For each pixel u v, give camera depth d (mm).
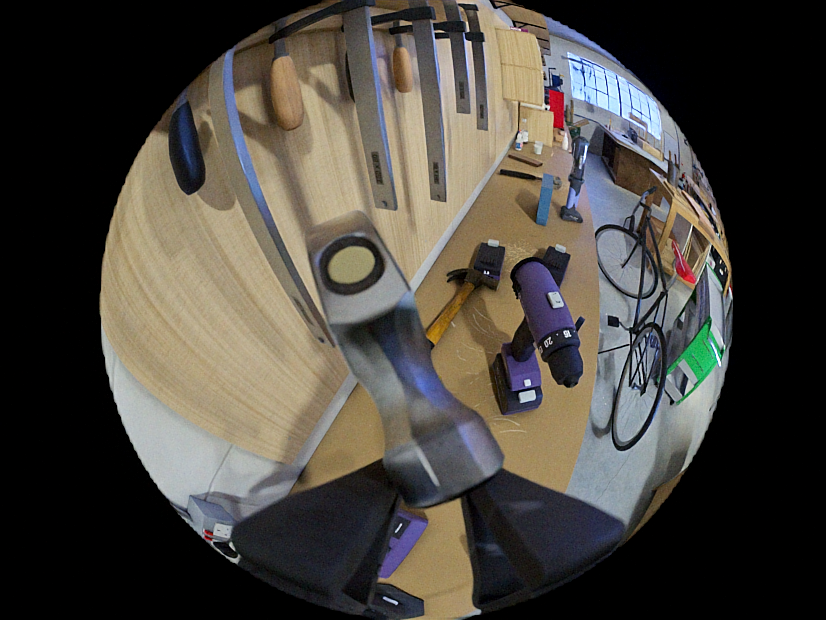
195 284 171
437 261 759
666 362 645
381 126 157
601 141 3804
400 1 120
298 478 405
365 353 66
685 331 951
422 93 210
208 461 205
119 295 81
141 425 101
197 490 167
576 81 2978
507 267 717
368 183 361
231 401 234
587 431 1120
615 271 1853
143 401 116
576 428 415
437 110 221
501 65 777
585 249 743
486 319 614
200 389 190
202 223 161
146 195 87
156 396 129
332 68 200
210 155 138
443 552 294
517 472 385
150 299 123
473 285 656
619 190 2936
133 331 104
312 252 77
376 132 162
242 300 230
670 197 1193
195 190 120
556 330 283
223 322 212
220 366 215
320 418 448
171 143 74
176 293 152
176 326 157
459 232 840
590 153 4149
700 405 794
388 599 191
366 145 174
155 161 79
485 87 322
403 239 515
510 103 1116
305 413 374
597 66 2122
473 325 608
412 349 69
